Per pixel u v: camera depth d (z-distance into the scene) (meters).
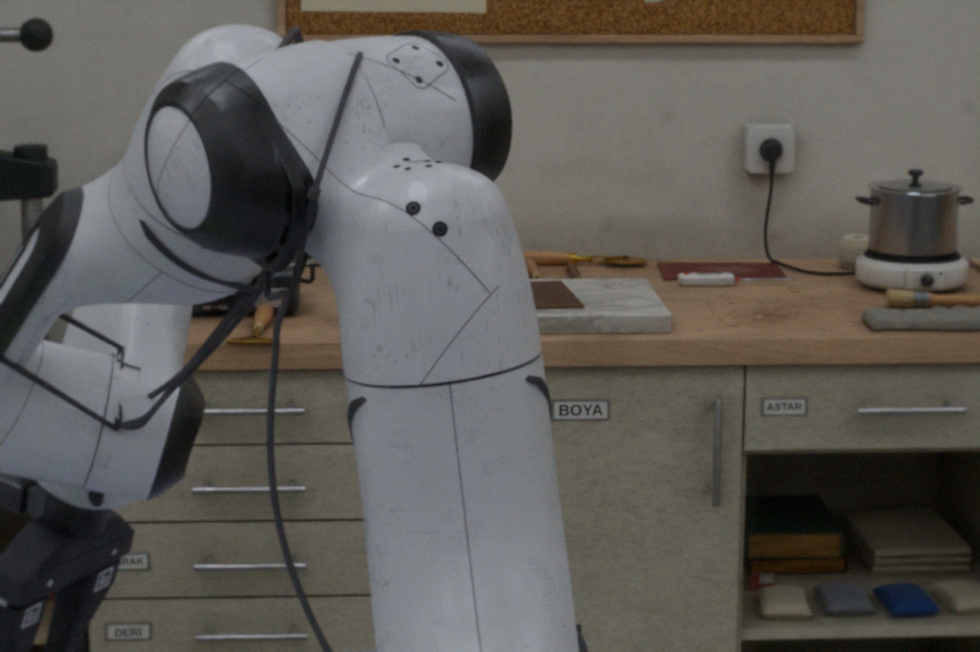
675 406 3.600
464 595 1.262
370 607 3.632
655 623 3.668
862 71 4.204
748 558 3.987
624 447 3.608
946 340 3.587
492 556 1.269
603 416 3.594
